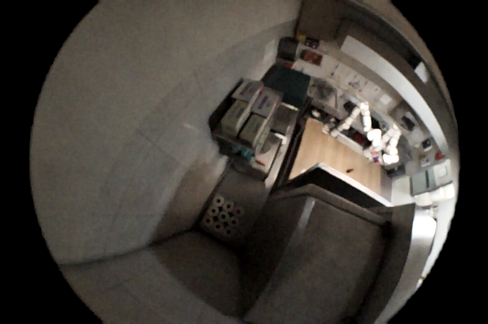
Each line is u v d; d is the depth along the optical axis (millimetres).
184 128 492
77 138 121
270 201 1193
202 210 1227
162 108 338
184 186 695
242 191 1408
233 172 1491
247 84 725
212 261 725
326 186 1052
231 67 579
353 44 814
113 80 155
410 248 181
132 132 269
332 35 1270
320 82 2230
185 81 368
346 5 629
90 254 151
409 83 590
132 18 96
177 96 372
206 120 628
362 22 721
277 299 299
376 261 306
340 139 1811
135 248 390
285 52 1132
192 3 177
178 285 352
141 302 163
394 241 304
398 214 361
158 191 478
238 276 657
